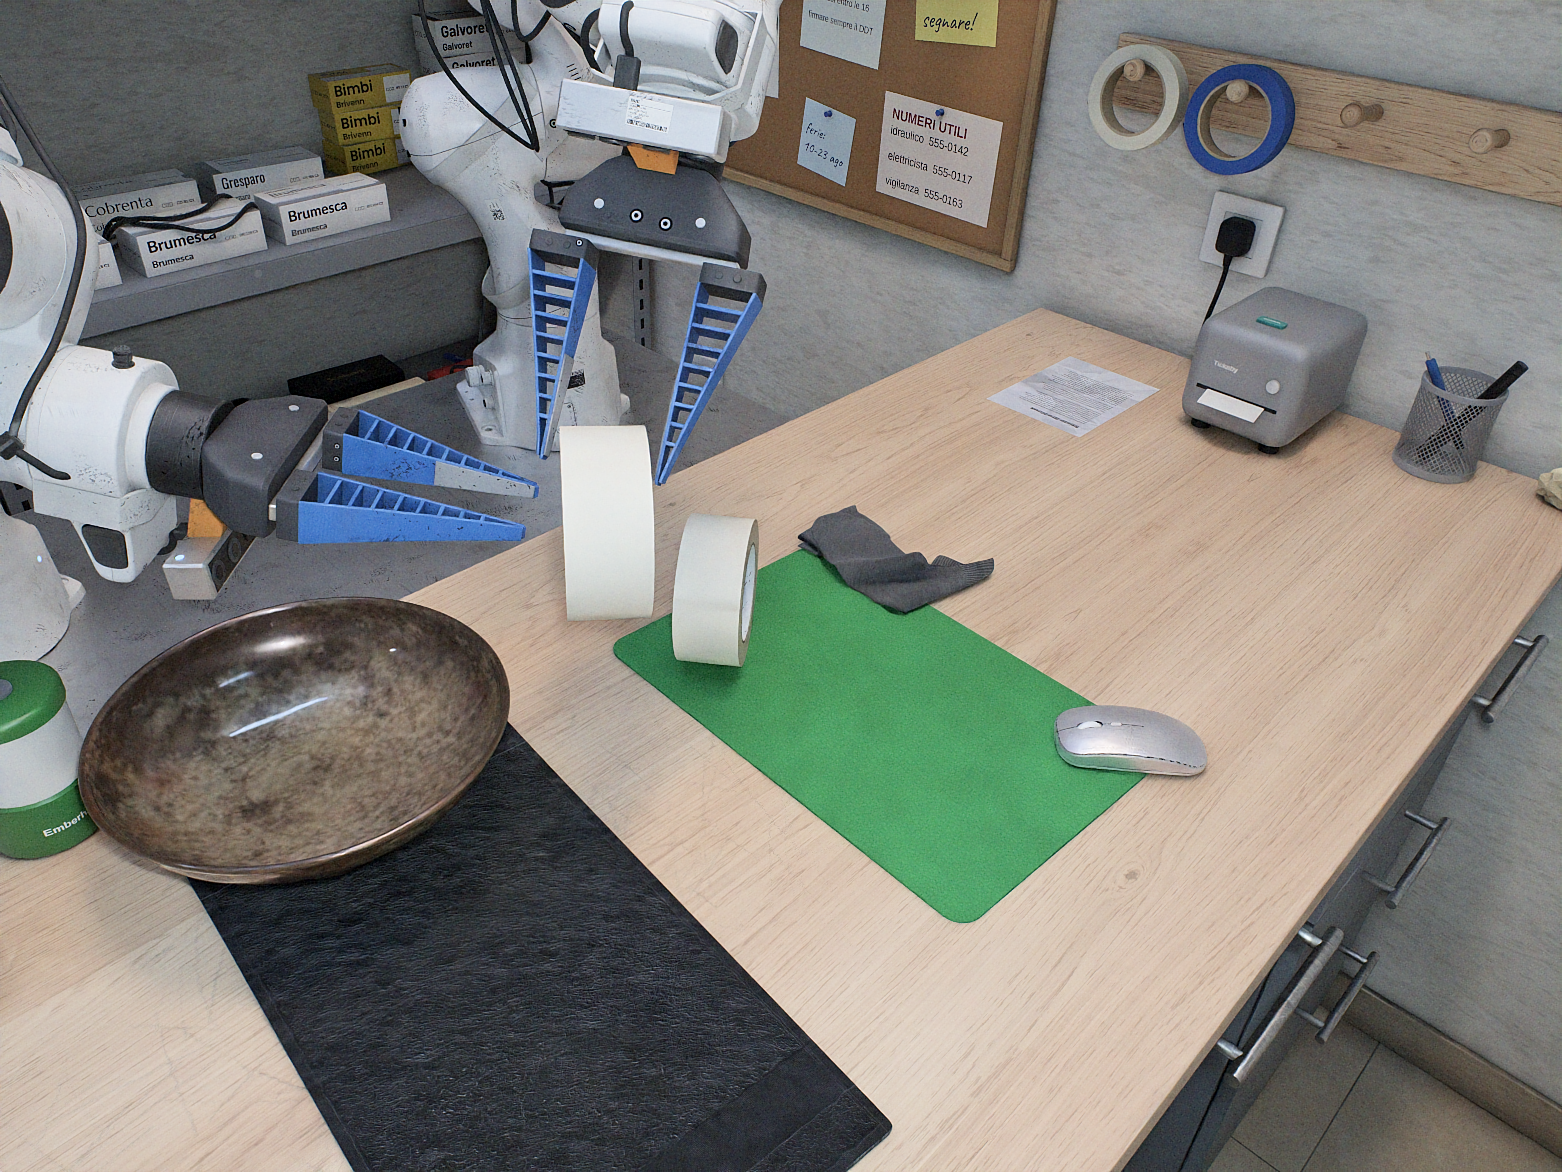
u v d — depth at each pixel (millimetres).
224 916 724
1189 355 1496
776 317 1997
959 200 1632
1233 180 1369
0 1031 659
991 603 1030
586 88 616
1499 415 1272
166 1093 633
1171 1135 1393
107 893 740
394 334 2284
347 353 2228
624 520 655
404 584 1092
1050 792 840
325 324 2170
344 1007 675
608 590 670
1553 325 1202
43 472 631
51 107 1711
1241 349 1231
